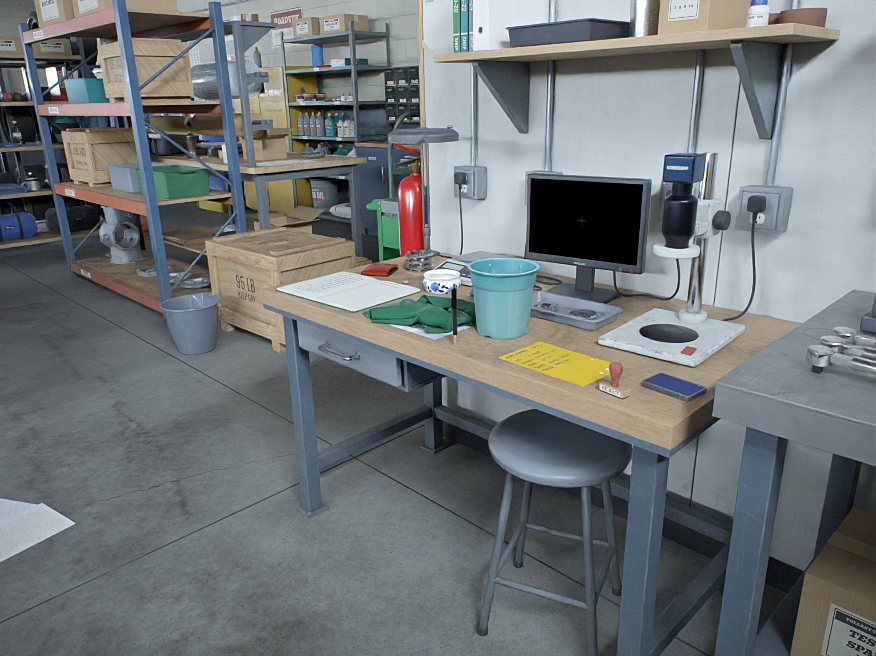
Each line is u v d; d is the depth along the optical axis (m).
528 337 1.544
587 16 1.820
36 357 3.654
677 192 1.370
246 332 3.975
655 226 1.827
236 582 1.904
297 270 3.564
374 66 6.496
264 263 3.517
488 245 2.276
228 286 3.883
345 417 2.879
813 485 1.693
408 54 6.439
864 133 1.436
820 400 0.969
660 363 1.378
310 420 2.122
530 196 1.847
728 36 1.326
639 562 1.284
